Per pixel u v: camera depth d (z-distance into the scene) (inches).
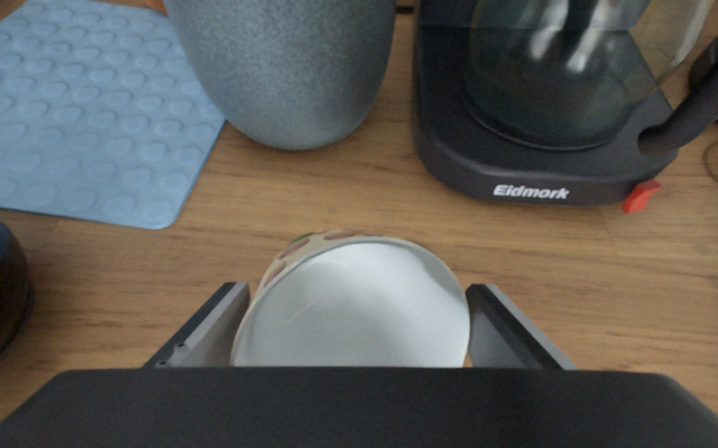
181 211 9.83
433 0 11.66
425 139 9.84
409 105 12.42
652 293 8.78
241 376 2.18
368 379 2.16
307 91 8.63
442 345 4.85
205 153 10.83
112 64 12.98
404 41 14.49
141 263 8.97
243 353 3.90
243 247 9.26
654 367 7.87
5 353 7.72
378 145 11.35
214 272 8.86
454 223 9.78
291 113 9.11
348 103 9.49
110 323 8.16
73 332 8.05
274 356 5.08
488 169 9.02
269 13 7.24
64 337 7.99
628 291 8.80
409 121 11.98
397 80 13.15
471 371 2.24
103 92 12.17
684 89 12.92
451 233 9.61
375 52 8.96
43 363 7.71
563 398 2.06
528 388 2.12
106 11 14.74
